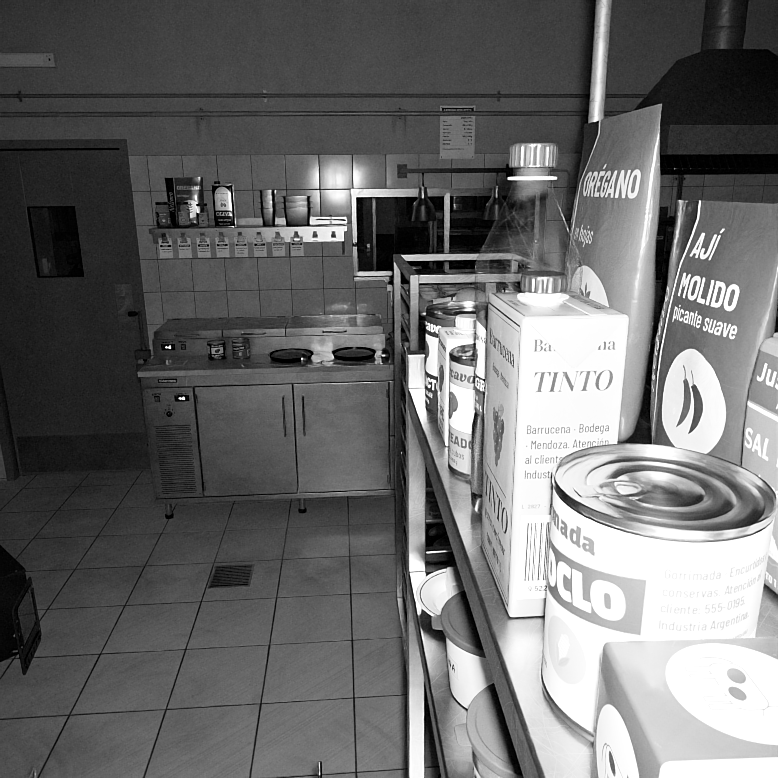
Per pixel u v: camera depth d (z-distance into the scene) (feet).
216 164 13.320
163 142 13.146
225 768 7.420
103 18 12.482
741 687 0.817
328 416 12.503
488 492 1.543
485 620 1.396
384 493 13.018
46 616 10.079
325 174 13.527
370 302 14.306
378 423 12.616
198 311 14.081
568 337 1.223
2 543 12.162
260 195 12.921
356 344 13.175
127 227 13.685
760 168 12.811
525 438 1.276
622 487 1.085
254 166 13.384
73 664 9.058
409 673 3.369
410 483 3.084
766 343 1.461
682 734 0.748
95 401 14.619
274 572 11.184
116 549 11.932
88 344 14.271
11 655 9.179
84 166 13.308
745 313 1.605
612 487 1.085
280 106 13.131
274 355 12.625
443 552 3.211
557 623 1.106
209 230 12.789
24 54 12.386
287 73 12.979
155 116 12.866
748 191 14.275
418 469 3.068
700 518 0.985
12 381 14.362
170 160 13.233
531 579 1.360
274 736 7.849
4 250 13.624
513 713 1.173
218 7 12.579
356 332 13.117
